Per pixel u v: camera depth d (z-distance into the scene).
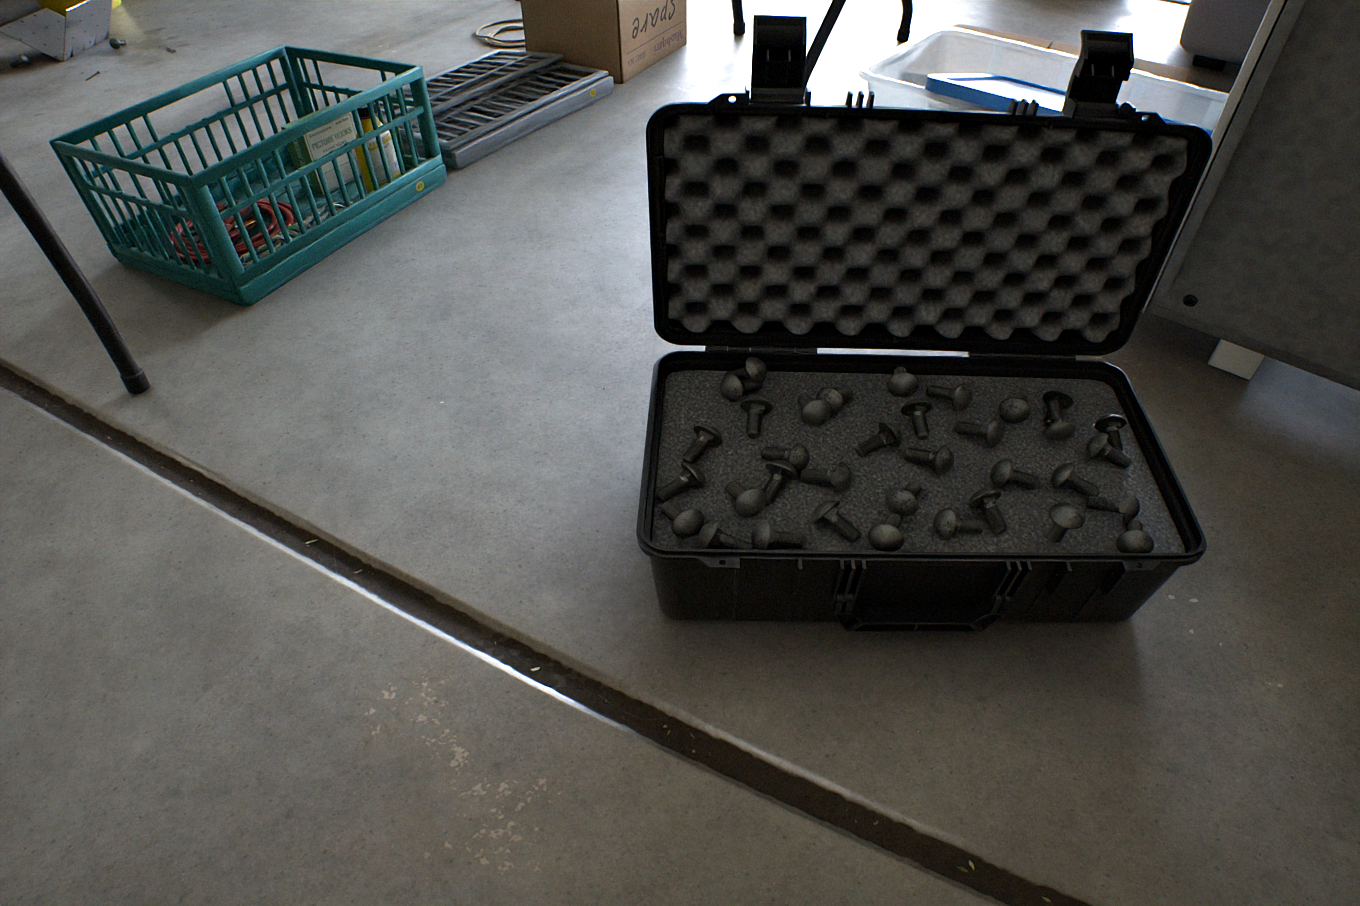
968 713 0.791
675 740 0.779
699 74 1.896
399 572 0.905
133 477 0.998
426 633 0.850
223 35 2.173
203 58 2.045
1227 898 0.662
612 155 1.594
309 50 1.424
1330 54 0.820
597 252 1.348
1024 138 0.764
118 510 0.960
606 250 1.353
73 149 1.159
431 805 0.723
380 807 0.720
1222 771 0.742
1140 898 0.664
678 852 0.698
